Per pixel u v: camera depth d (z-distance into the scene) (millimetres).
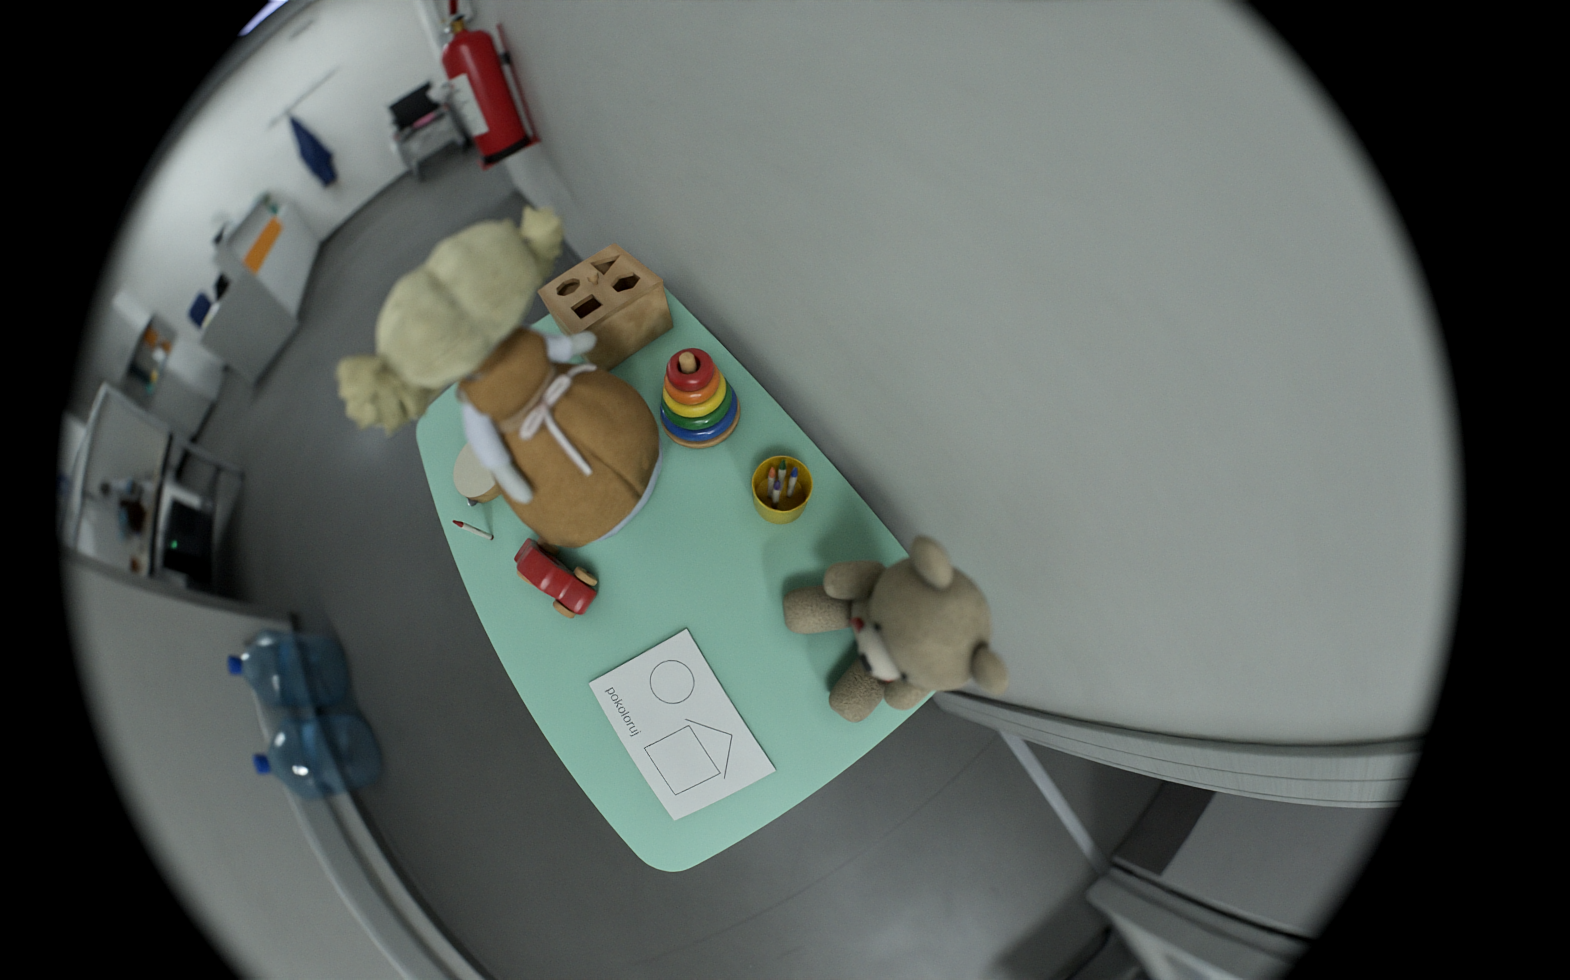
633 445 369
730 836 403
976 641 261
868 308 332
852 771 855
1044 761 835
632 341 576
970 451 337
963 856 760
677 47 218
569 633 477
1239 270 68
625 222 670
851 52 142
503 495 315
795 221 322
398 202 1826
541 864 739
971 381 285
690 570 504
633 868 759
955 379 299
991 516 363
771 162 282
